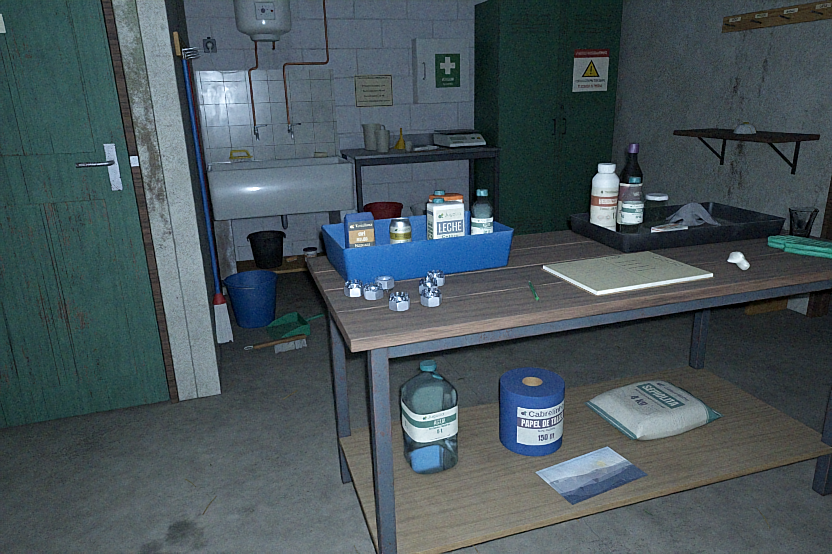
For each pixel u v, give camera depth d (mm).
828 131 3166
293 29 4211
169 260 2475
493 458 1871
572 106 4529
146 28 2223
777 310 3494
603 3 4375
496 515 1622
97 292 2423
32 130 2202
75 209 2316
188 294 2537
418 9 4429
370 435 2016
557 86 4443
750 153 3643
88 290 2411
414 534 1562
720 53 3773
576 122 4577
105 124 2269
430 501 1685
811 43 3202
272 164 4296
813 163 3265
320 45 4294
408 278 1623
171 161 2373
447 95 4541
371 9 4330
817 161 3242
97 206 2336
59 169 2265
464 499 1689
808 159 3290
